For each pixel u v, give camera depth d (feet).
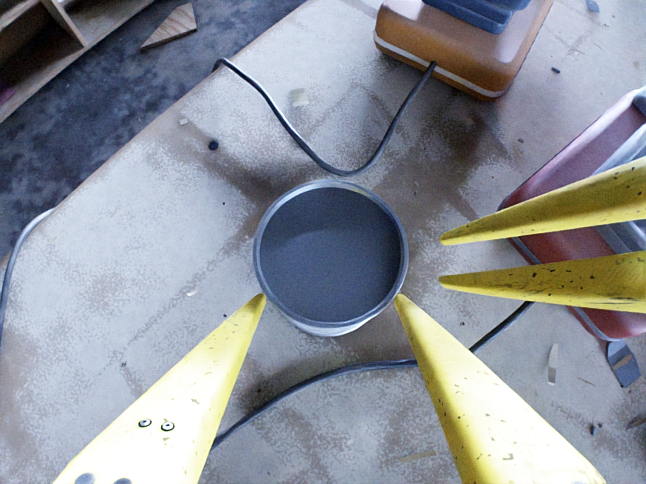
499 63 0.789
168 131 0.923
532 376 0.718
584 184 0.461
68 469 0.238
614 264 0.396
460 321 0.758
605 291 0.392
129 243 0.832
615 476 0.643
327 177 0.869
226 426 0.709
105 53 5.070
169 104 4.724
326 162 0.881
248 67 0.977
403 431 0.697
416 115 0.915
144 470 0.242
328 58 0.979
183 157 0.898
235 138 0.910
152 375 0.742
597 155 0.710
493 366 0.728
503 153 0.877
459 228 0.569
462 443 0.286
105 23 4.729
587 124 0.898
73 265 0.821
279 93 0.947
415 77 0.952
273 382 0.732
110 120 4.685
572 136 0.888
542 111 0.912
